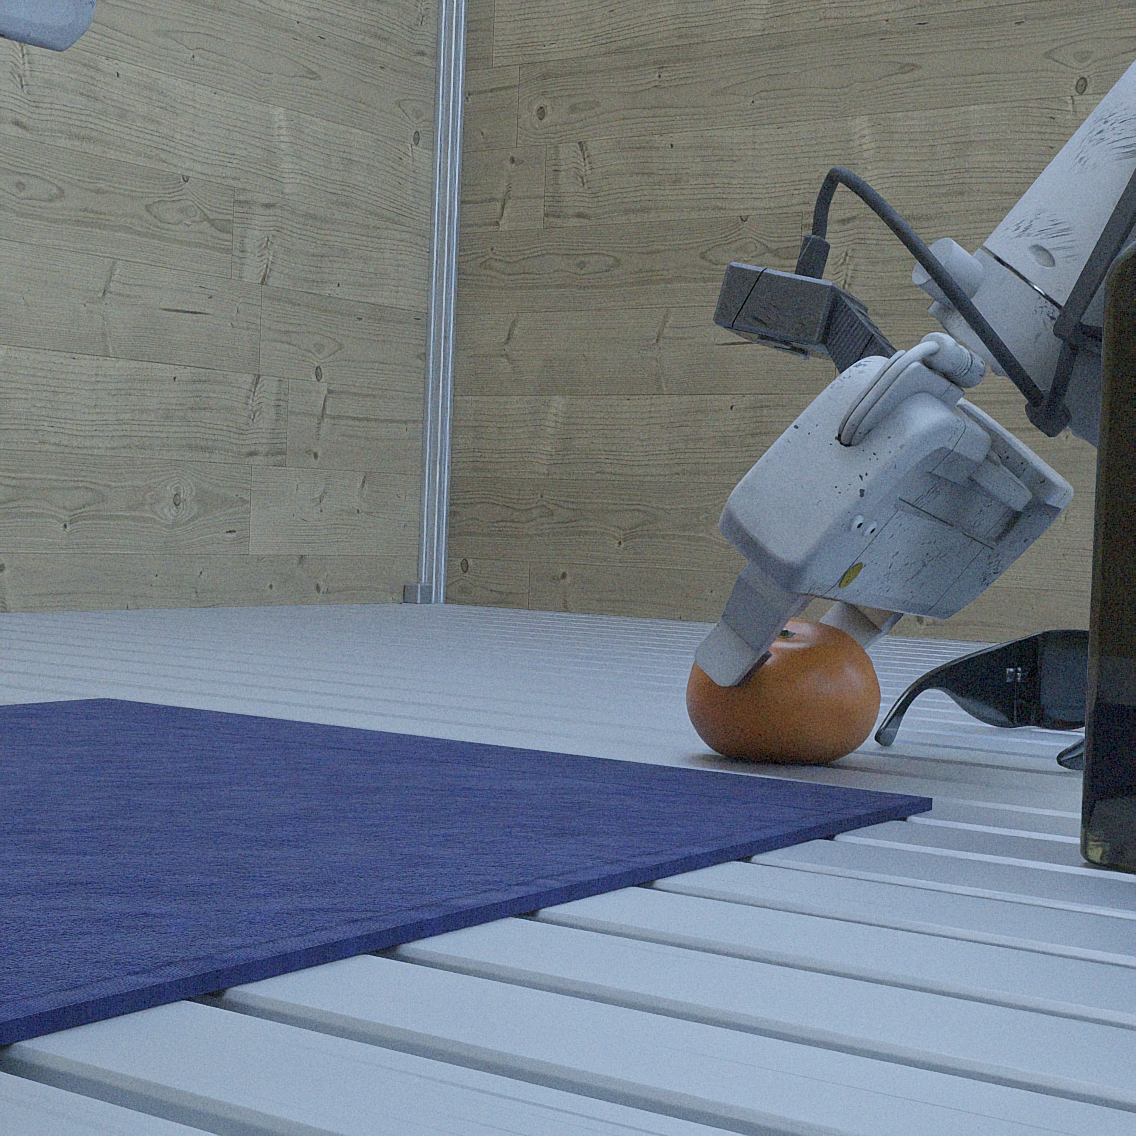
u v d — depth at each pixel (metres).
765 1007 0.337
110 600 1.472
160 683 0.894
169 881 0.410
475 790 0.561
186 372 1.526
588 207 1.696
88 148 1.434
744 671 0.650
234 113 1.557
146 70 1.478
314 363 1.649
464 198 1.772
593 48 1.693
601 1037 0.314
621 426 1.676
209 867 0.427
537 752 0.657
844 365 0.680
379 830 0.485
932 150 1.514
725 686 0.652
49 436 1.416
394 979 0.347
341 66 1.661
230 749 0.633
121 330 1.469
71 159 1.421
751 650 0.648
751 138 1.605
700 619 1.631
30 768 0.572
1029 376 0.626
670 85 1.649
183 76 1.509
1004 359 0.624
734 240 1.614
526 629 1.424
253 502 1.595
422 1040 0.311
